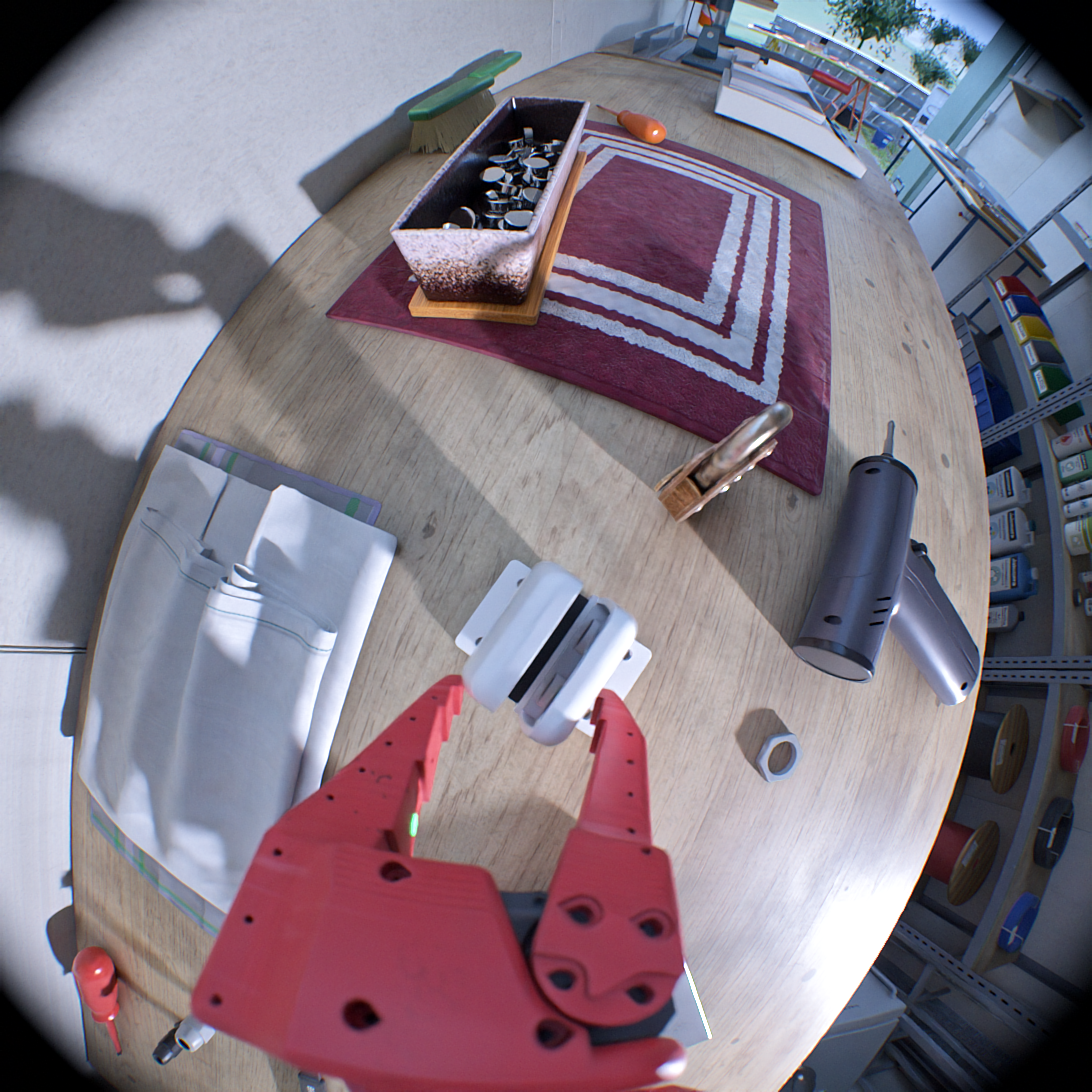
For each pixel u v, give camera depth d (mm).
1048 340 653
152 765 144
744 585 194
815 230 267
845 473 211
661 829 168
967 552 205
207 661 149
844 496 207
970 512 213
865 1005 407
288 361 214
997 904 376
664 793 172
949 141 1066
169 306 166
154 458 198
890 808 167
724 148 306
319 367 213
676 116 326
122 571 164
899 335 247
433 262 173
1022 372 760
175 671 160
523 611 84
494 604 183
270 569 179
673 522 199
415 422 206
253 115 124
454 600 188
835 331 237
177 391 209
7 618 100
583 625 132
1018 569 828
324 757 160
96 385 136
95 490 161
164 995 103
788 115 286
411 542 193
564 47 362
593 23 362
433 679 180
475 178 207
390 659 181
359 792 62
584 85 347
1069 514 592
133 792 133
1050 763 447
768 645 188
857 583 155
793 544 199
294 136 167
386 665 180
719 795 172
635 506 200
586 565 193
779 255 248
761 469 208
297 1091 94
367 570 174
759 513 202
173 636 159
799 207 276
